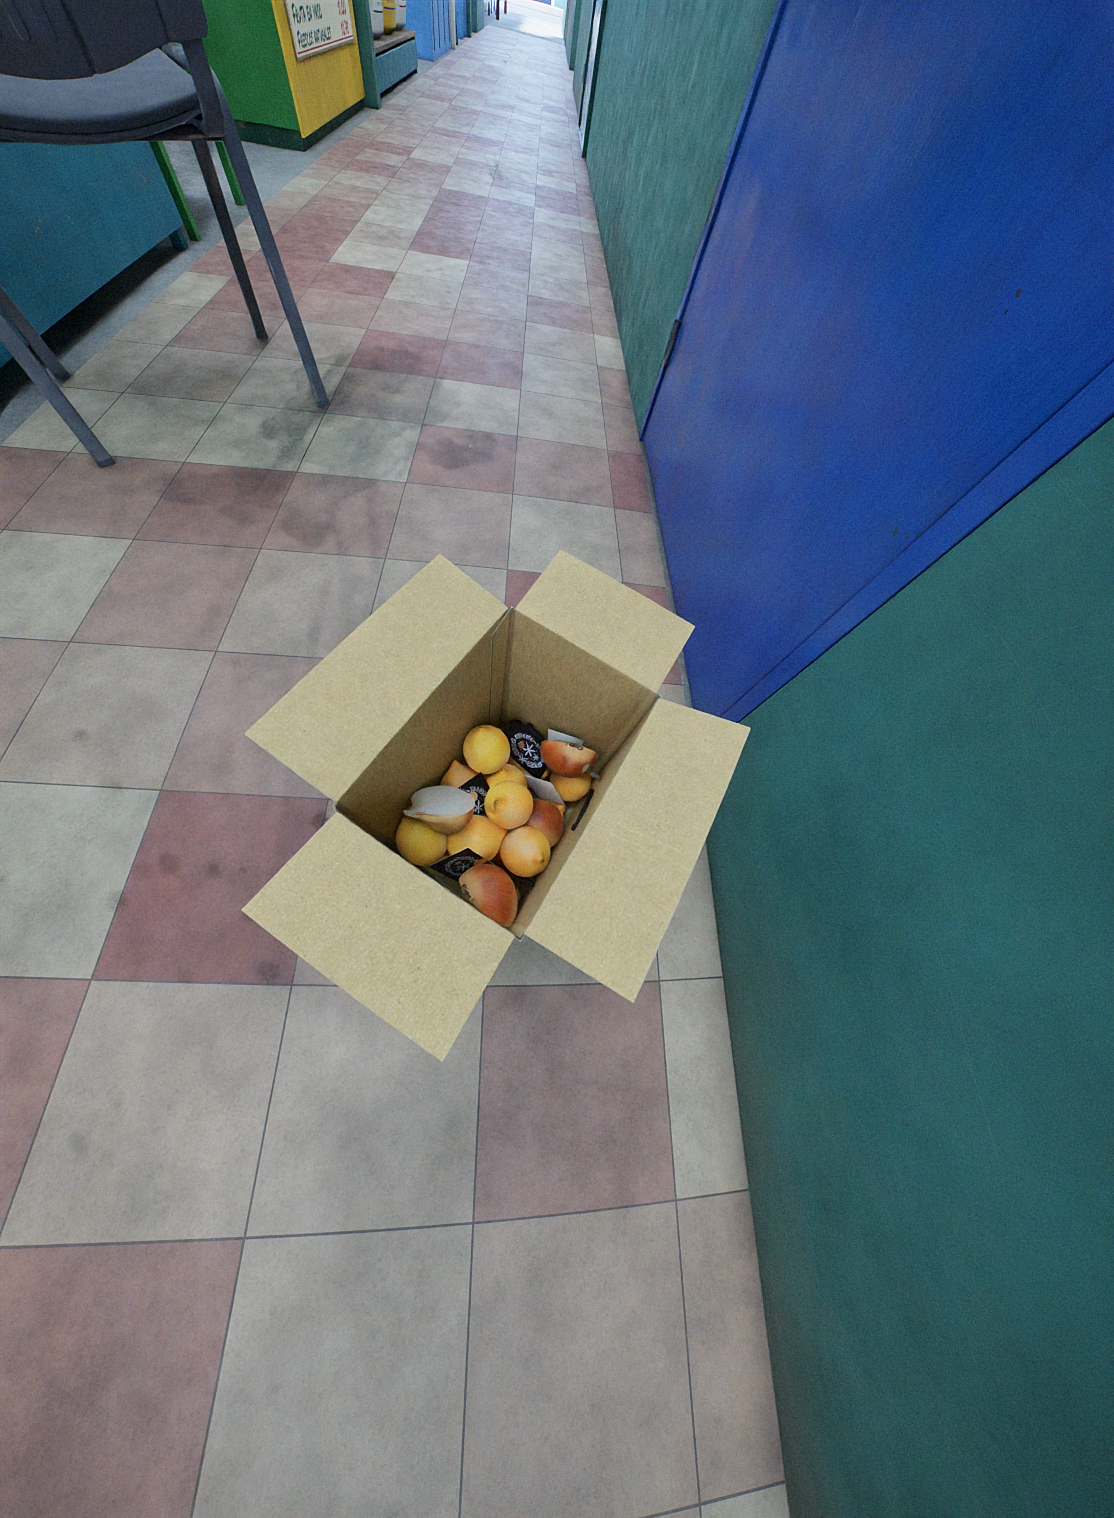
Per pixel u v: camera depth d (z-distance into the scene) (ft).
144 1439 1.094
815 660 1.509
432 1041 0.850
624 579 2.959
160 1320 1.204
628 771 1.230
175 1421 1.119
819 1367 1.173
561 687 1.676
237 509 2.715
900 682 1.150
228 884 1.787
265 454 2.986
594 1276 1.417
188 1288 1.246
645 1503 1.187
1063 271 0.798
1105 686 0.719
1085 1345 0.652
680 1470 1.229
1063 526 0.788
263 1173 1.402
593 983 1.854
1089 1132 0.685
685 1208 1.542
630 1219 1.504
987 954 0.880
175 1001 1.576
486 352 4.111
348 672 1.178
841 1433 1.076
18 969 1.526
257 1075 1.522
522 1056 1.692
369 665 1.205
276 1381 1.189
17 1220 1.242
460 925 0.995
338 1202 1.402
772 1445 1.281
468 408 3.610
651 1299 1.410
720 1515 1.196
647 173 3.894
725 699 2.153
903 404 1.175
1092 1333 0.646
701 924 2.036
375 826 1.431
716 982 1.930
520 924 1.228
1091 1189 0.673
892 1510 0.919
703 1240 1.505
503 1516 1.136
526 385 3.930
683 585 2.739
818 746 1.459
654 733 1.291
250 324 3.747
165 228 3.907
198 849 1.825
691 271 2.726
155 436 2.908
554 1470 1.193
